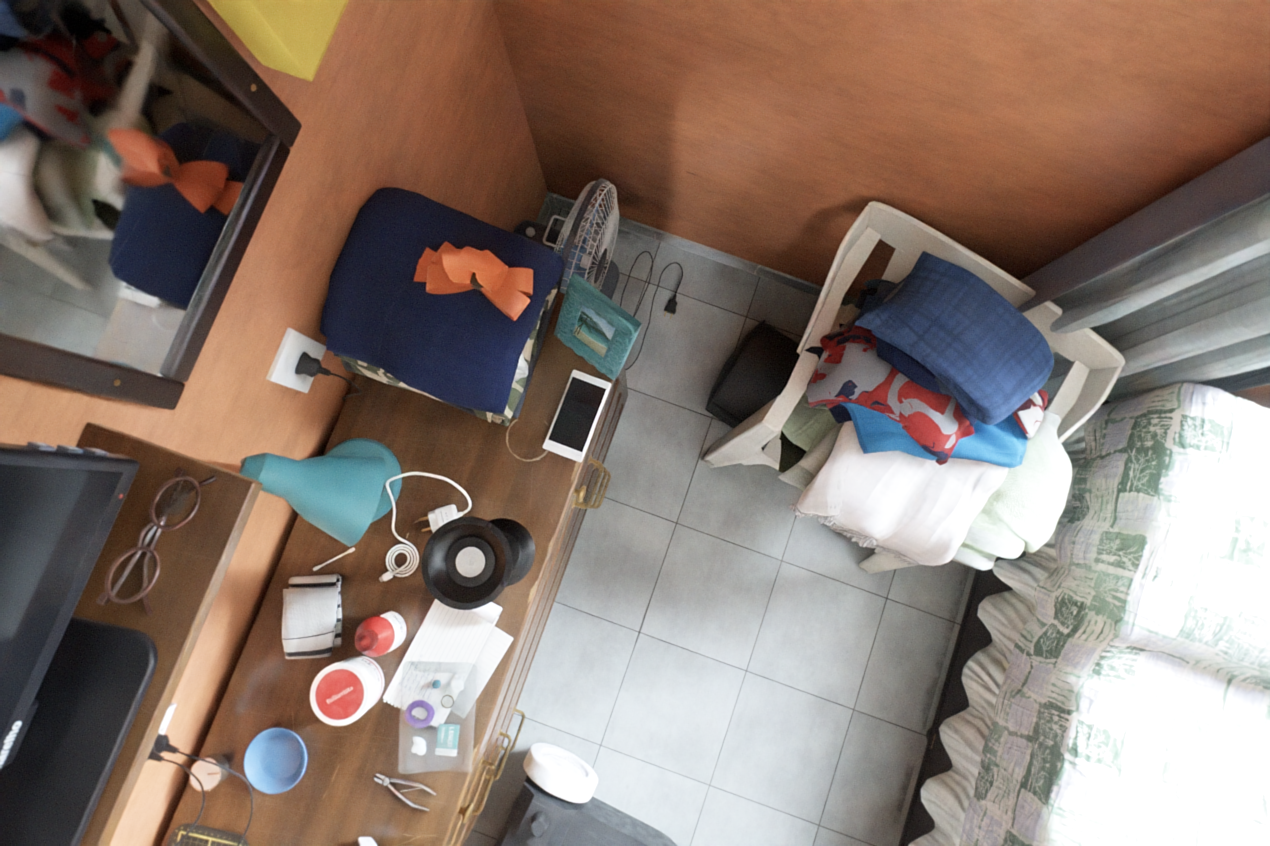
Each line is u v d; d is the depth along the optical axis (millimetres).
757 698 2075
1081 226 1408
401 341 1071
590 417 1284
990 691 1703
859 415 1428
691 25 1242
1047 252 1544
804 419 1637
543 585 1541
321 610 1195
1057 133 1182
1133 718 1410
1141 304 1262
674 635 2095
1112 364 1514
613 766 2043
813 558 2132
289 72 803
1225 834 1392
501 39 1476
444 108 1331
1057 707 1478
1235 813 1398
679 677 2079
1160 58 973
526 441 1286
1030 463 1463
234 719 1213
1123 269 1315
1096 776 1393
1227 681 1430
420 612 1242
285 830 1190
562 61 1488
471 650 1229
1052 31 992
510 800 2026
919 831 1876
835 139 1419
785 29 1171
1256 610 1333
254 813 1193
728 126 1508
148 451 758
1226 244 1051
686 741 2055
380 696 1222
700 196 1873
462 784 1205
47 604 647
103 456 660
